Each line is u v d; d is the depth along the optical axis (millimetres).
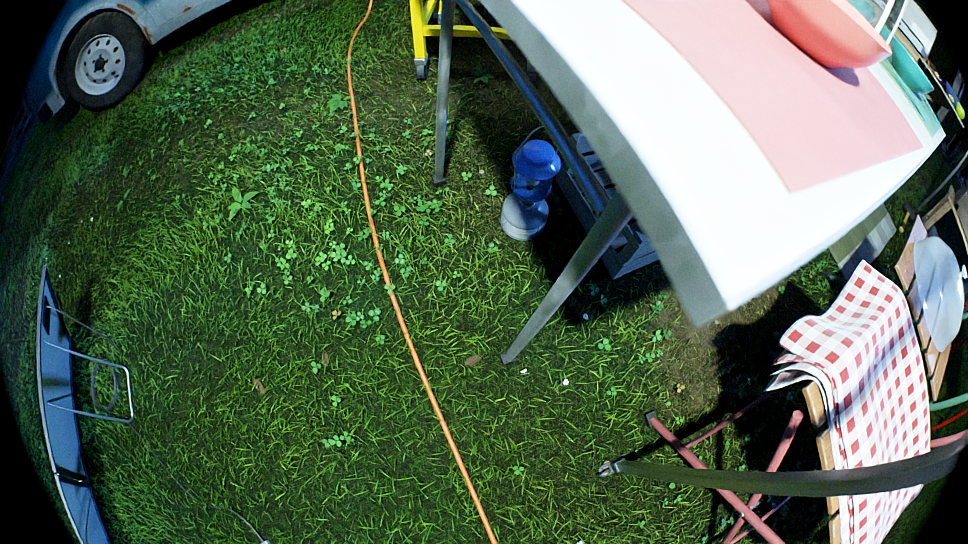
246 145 986
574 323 826
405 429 713
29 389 479
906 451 257
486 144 1026
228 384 711
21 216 832
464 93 1115
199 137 1024
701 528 625
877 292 379
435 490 663
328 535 597
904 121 203
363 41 1242
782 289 864
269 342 739
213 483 603
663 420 739
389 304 822
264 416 683
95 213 878
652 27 169
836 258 951
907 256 433
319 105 1080
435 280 852
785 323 847
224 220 867
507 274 867
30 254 755
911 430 267
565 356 795
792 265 111
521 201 843
